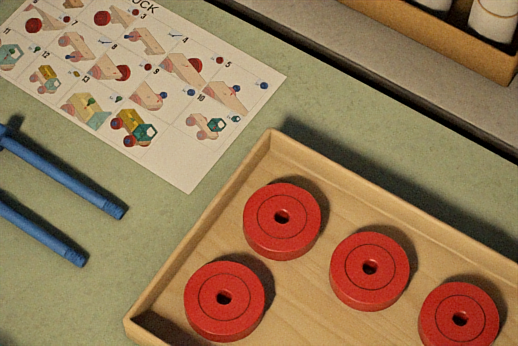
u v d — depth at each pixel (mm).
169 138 907
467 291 817
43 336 818
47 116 918
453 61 951
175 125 914
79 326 823
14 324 823
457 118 924
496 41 928
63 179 874
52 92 930
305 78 940
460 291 817
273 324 820
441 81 940
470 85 938
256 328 819
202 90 932
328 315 824
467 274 842
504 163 899
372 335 816
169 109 922
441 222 837
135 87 933
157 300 829
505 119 921
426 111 940
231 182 853
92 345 815
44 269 846
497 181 890
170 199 879
